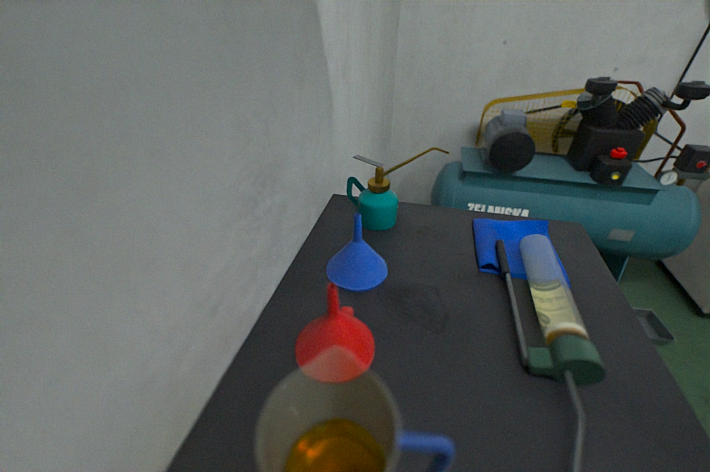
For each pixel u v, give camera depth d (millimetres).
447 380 435
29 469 219
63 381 233
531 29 1562
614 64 1566
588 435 381
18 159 190
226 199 398
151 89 271
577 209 1440
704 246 1595
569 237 703
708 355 1430
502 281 591
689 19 1419
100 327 256
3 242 188
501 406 408
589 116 1373
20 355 204
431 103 1853
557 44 1572
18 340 202
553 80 1658
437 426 388
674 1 1398
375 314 526
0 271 188
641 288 1764
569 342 420
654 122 1460
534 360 430
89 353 249
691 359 1413
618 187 1380
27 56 187
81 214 229
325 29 648
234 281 442
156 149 285
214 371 424
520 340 461
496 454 364
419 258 642
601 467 355
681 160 1385
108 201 248
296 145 586
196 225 350
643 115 1327
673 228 1378
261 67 435
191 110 320
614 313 531
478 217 766
